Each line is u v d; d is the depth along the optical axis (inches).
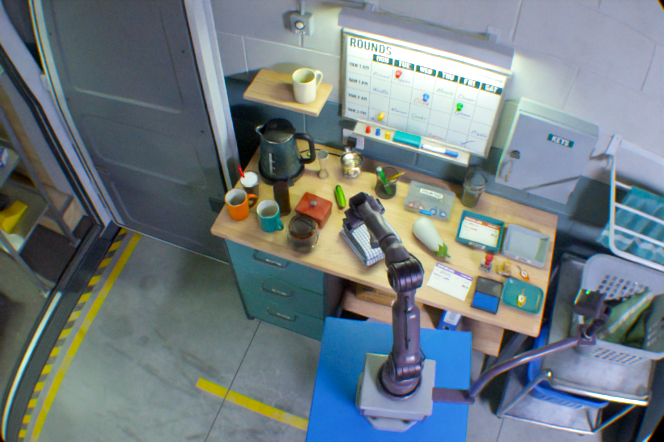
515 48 58.60
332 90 75.56
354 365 67.13
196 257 114.15
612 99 57.65
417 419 59.05
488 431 91.79
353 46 67.10
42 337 102.41
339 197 78.39
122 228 118.42
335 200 79.47
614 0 46.78
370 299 94.96
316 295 83.81
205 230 103.47
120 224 116.84
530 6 53.19
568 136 61.67
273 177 80.17
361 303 95.81
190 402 95.93
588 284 73.98
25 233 98.05
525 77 61.27
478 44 56.45
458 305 69.59
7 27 72.38
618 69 53.88
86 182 107.93
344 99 75.04
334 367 67.01
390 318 94.06
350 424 62.68
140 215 109.11
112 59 71.54
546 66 58.66
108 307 107.10
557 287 77.04
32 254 114.33
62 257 113.99
